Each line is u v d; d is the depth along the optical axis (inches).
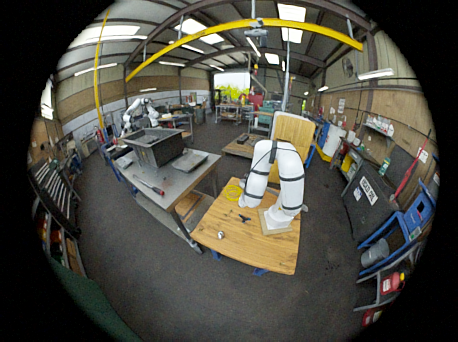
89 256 16.02
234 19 76.54
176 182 25.69
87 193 48.01
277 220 22.24
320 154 118.46
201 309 19.26
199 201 47.21
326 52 94.73
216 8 47.30
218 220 25.92
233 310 19.91
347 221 44.78
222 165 90.54
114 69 96.74
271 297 23.30
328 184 74.09
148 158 29.52
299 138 53.75
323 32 26.67
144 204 42.40
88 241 21.86
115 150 35.85
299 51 141.59
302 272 29.45
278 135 56.51
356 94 59.17
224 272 32.32
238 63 313.33
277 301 21.55
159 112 155.81
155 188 21.93
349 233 38.11
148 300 16.40
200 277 29.80
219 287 27.29
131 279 20.63
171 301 19.40
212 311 19.12
